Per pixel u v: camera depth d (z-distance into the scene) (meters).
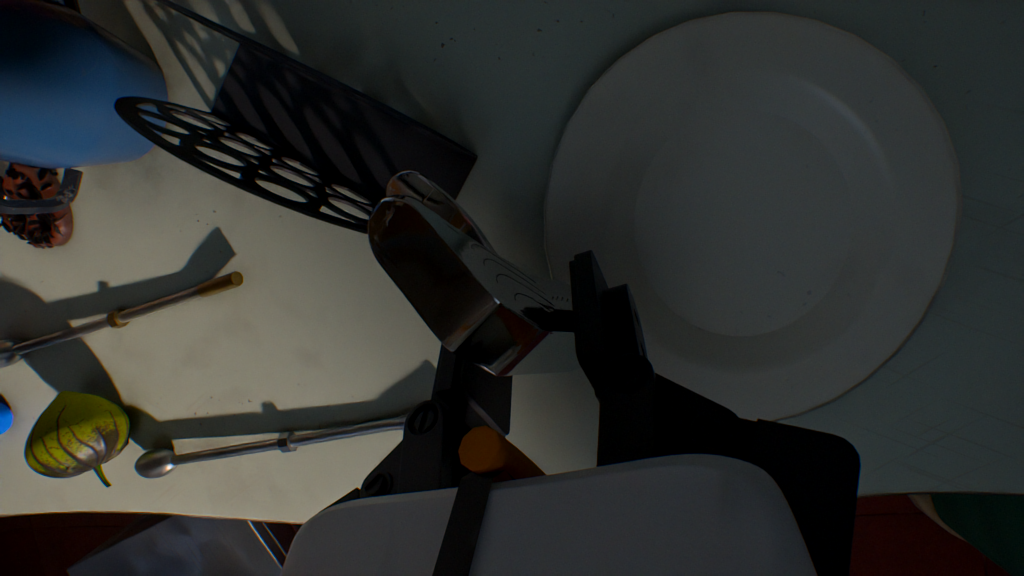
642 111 0.174
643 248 0.191
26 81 0.149
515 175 0.199
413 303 0.125
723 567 0.056
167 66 0.214
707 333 0.191
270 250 0.220
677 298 0.192
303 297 0.221
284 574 0.086
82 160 0.184
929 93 0.168
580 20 0.185
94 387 0.252
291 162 0.212
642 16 0.181
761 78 0.166
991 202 0.171
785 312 0.186
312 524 0.092
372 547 0.081
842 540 0.066
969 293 0.177
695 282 0.190
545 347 0.128
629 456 0.088
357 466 0.231
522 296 0.124
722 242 0.186
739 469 0.064
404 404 0.222
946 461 0.189
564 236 0.184
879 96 0.159
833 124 0.167
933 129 0.157
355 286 0.216
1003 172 0.169
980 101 0.166
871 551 0.950
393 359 0.219
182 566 0.515
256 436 0.238
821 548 0.067
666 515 0.064
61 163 0.180
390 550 0.079
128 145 0.200
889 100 0.158
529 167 0.197
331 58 0.202
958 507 0.439
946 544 0.924
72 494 0.269
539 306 0.127
